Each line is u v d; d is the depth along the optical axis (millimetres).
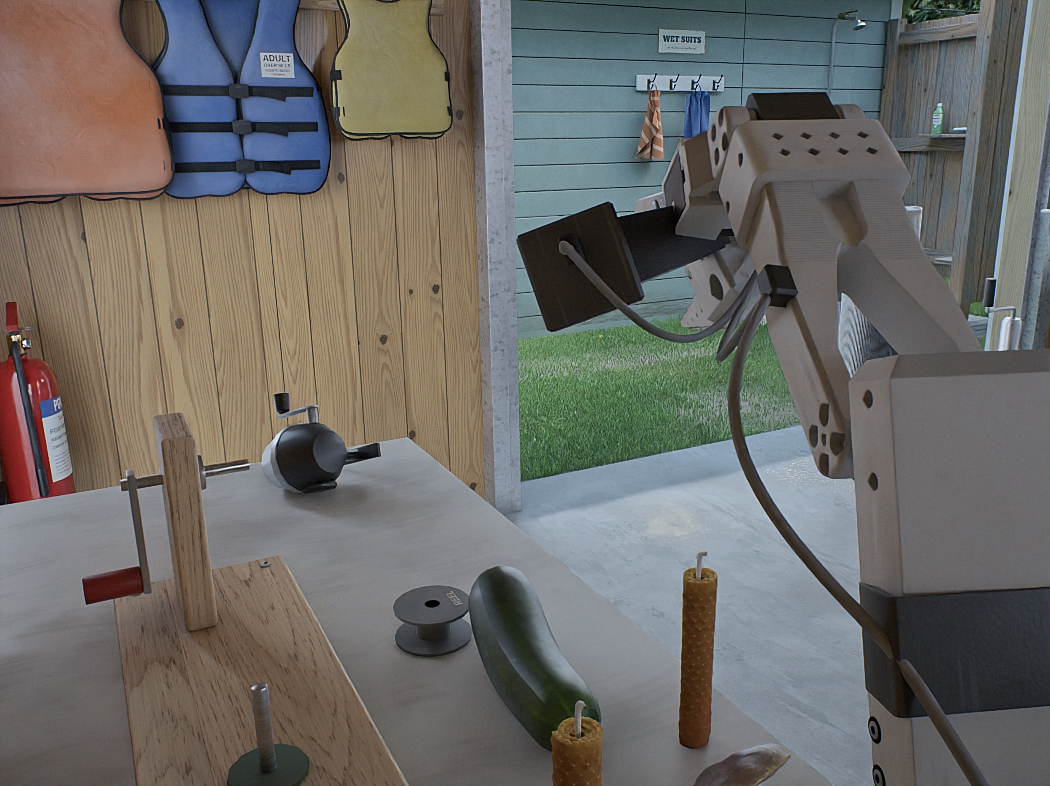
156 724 483
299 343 2614
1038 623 206
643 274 360
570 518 2939
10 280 2241
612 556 2665
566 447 3597
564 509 3012
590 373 4779
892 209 289
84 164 2132
